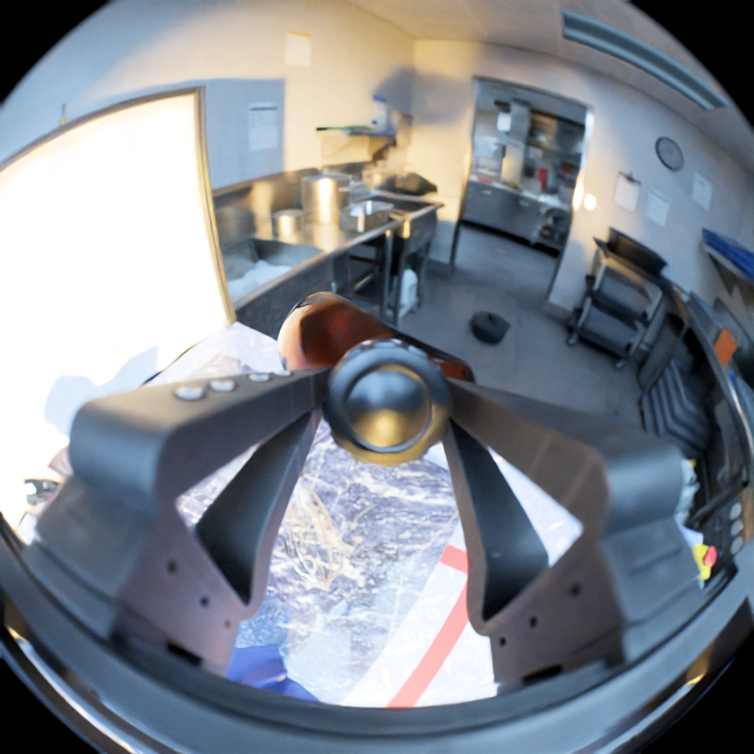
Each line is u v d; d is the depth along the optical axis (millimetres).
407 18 951
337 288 2408
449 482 443
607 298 1784
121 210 351
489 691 205
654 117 767
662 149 925
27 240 194
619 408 1757
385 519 400
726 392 667
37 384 302
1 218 116
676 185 1050
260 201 1298
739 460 483
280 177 1320
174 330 598
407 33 1253
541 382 1923
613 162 1367
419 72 1668
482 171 4089
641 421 1662
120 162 290
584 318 2150
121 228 371
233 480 64
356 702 207
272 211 1400
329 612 301
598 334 2047
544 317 2560
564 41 622
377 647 268
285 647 259
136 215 387
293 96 1094
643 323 1670
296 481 75
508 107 3294
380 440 74
